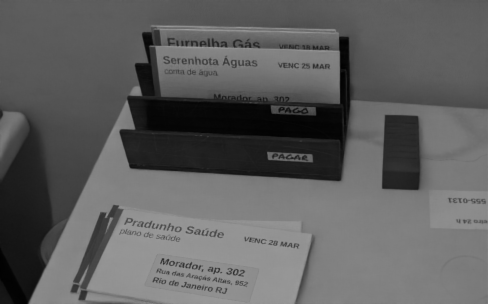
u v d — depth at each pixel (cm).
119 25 99.0
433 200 82.8
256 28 88.8
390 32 90.7
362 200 84.0
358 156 88.8
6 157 106.6
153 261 79.4
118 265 79.5
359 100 96.0
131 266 79.3
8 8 100.9
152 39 92.9
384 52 92.9
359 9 89.4
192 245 80.4
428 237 79.4
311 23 92.3
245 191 86.8
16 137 108.9
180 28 90.7
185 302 75.4
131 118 97.9
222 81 89.2
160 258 79.6
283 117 86.6
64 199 127.9
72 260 82.2
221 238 80.7
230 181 88.1
